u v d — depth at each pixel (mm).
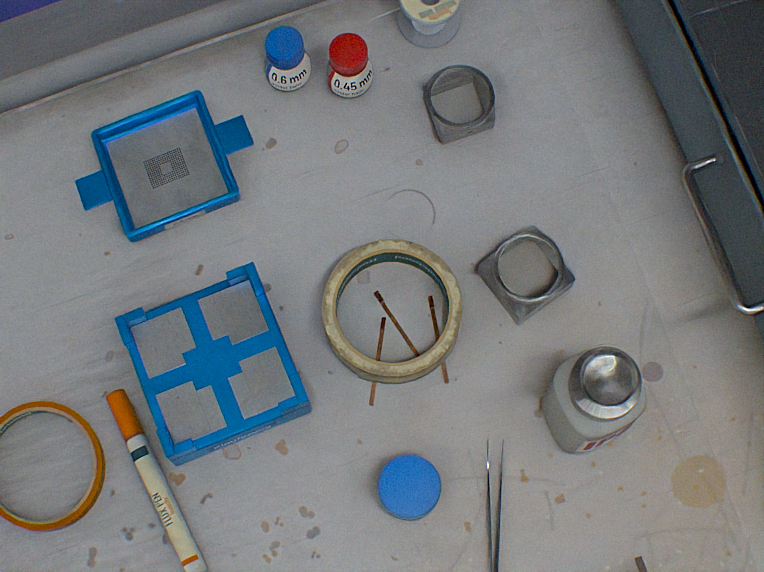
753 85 868
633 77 1011
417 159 995
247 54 1018
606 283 969
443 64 1014
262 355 927
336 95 1008
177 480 934
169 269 974
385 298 968
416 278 971
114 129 990
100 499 931
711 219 981
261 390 920
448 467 936
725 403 945
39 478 935
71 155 998
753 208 865
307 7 1028
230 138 983
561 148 996
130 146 996
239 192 976
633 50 1017
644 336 959
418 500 896
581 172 991
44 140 1002
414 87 1010
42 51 953
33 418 947
